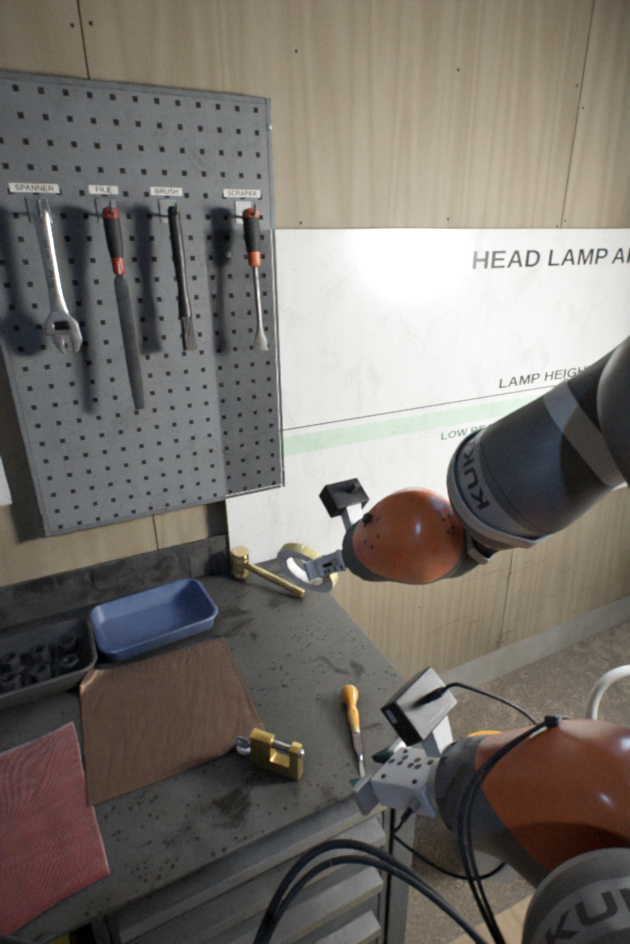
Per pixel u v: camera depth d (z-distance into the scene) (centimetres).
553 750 45.3
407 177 129.7
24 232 96.9
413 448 154.4
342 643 114.9
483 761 50.4
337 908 96.5
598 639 242.0
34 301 101.2
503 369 159.2
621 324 175.3
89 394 111.0
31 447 109.6
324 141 118.3
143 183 102.4
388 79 119.8
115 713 98.2
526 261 149.3
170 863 74.6
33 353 104.0
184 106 101.1
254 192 111.7
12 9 89.1
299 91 112.6
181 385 118.8
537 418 54.3
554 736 46.8
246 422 128.7
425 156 129.9
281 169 116.3
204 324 116.5
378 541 71.6
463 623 199.1
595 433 51.3
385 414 145.9
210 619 116.7
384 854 26.9
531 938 31.5
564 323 163.8
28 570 121.9
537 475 52.7
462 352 150.3
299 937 94.1
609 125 150.8
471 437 62.3
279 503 140.7
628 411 39.8
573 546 213.3
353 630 118.7
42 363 105.3
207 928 82.4
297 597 129.9
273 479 137.4
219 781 85.8
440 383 150.6
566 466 52.4
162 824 79.6
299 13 107.7
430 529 67.7
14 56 91.2
